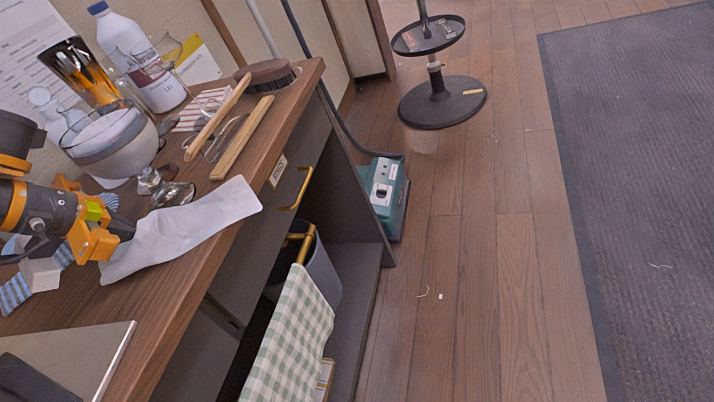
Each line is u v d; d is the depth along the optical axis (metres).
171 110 0.920
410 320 1.221
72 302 0.524
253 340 1.181
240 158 0.650
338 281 1.171
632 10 2.036
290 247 1.197
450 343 1.129
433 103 1.967
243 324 0.605
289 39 1.697
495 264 1.260
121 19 0.804
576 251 1.200
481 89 1.920
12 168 0.392
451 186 1.571
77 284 0.550
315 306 0.700
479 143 1.698
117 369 0.416
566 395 0.948
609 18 2.055
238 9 1.379
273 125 0.694
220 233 0.527
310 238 0.718
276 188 0.708
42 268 0.418
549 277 1.171
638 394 0.899
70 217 0.428
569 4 2.301
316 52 1.935
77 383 0.408
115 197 0.686
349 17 2.105
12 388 0.422
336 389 0.992
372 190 1.416
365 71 2.330
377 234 1.258
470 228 1.394
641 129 1.449
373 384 1.119
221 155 0.679
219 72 1.263
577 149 1.483
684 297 1.009
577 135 1.534
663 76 1.608
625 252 1.143
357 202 1.159
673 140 1.366
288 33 1.692
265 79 0.782
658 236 1.144
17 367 0.443
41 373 0.429
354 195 1.137
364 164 1.864
